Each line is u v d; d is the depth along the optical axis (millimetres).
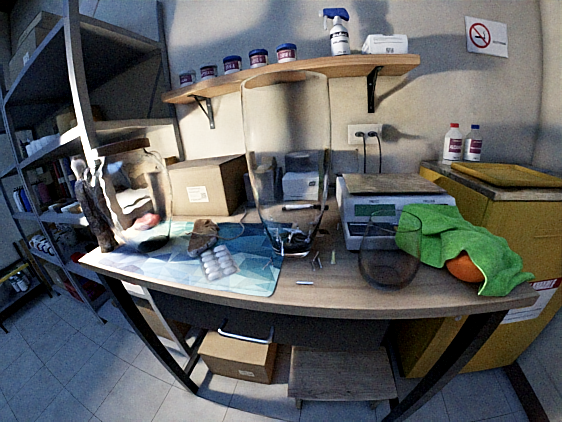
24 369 644
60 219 682
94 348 910
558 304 333
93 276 807
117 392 688
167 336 897
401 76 568
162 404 670
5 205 1086
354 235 330
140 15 649
